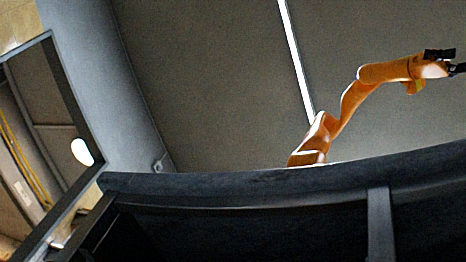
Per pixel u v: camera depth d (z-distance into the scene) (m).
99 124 2.322
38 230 1.519
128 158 2.523
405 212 0.636
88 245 0.560
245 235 0.703
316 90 2.710
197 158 3.025
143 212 0.676
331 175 0.633
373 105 2.686
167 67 2.826
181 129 2.964
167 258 0.774
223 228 0.705
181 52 2.775
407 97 2.638
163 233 0.743
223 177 0.688
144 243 0.735
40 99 3.169
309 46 2.631
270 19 2.618
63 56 2.136
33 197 2.956
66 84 2.129
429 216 0.634
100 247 0.586
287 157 2.896
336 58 2.629
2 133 2.851
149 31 2.768
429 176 0.595
